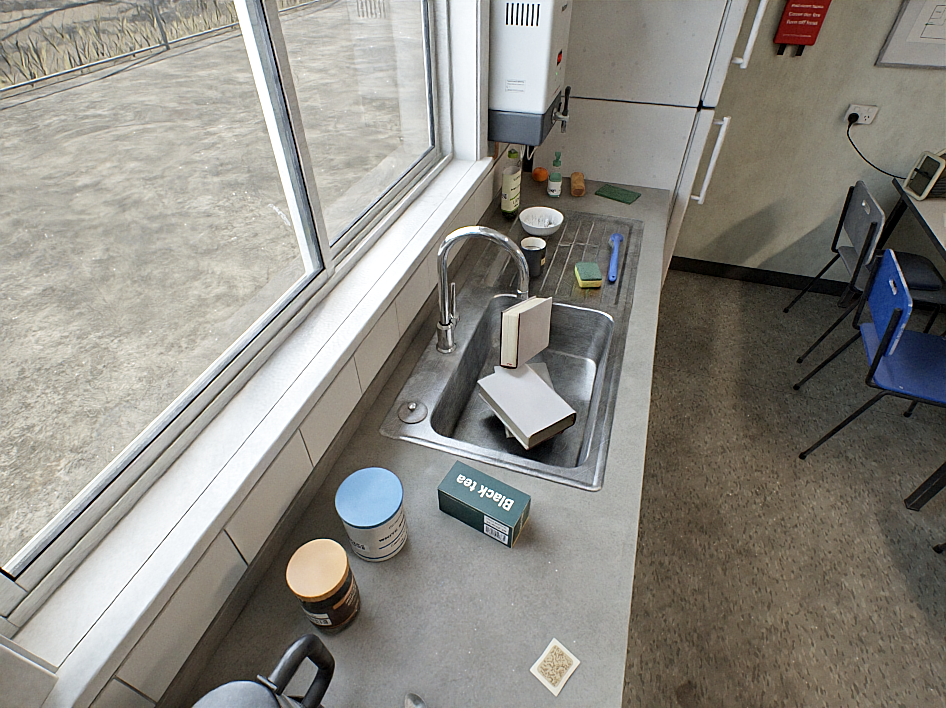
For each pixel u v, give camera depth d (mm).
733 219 2903
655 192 1983
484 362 1509
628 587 855
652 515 1948
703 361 2586
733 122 2595
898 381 1840
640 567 1798
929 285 2232
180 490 705
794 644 1610
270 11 745
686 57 1755
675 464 2121
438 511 963
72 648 557
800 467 2105
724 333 2749
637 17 1726
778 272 3013
